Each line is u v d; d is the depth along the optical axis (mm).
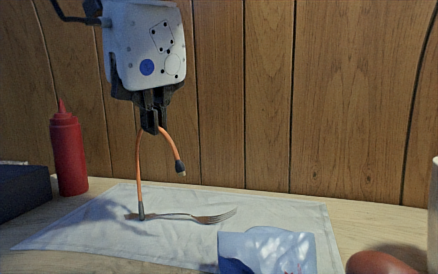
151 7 291
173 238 391
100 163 649
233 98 525
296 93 491
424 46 430
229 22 497
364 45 446
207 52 520
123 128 610
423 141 454
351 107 471
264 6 475
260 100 511
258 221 430
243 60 507
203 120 553
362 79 457
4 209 464
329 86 473
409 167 467
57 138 517
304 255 305
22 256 381
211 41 513
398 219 435
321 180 512
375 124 466
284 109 503
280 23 473
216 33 508
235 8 489
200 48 522
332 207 472
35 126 678
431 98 438
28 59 638
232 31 499
